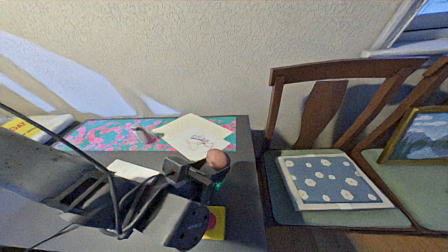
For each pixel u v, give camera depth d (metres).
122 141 0.594
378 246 0.723
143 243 0.314
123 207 0.164
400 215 0.487
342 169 0.579
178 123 0.655
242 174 0.423
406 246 0.714
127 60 0.559
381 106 0.522
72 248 0.319
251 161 0.456
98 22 0.457
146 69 0.588
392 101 0.675
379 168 0.633
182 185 0.263
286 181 0.580
